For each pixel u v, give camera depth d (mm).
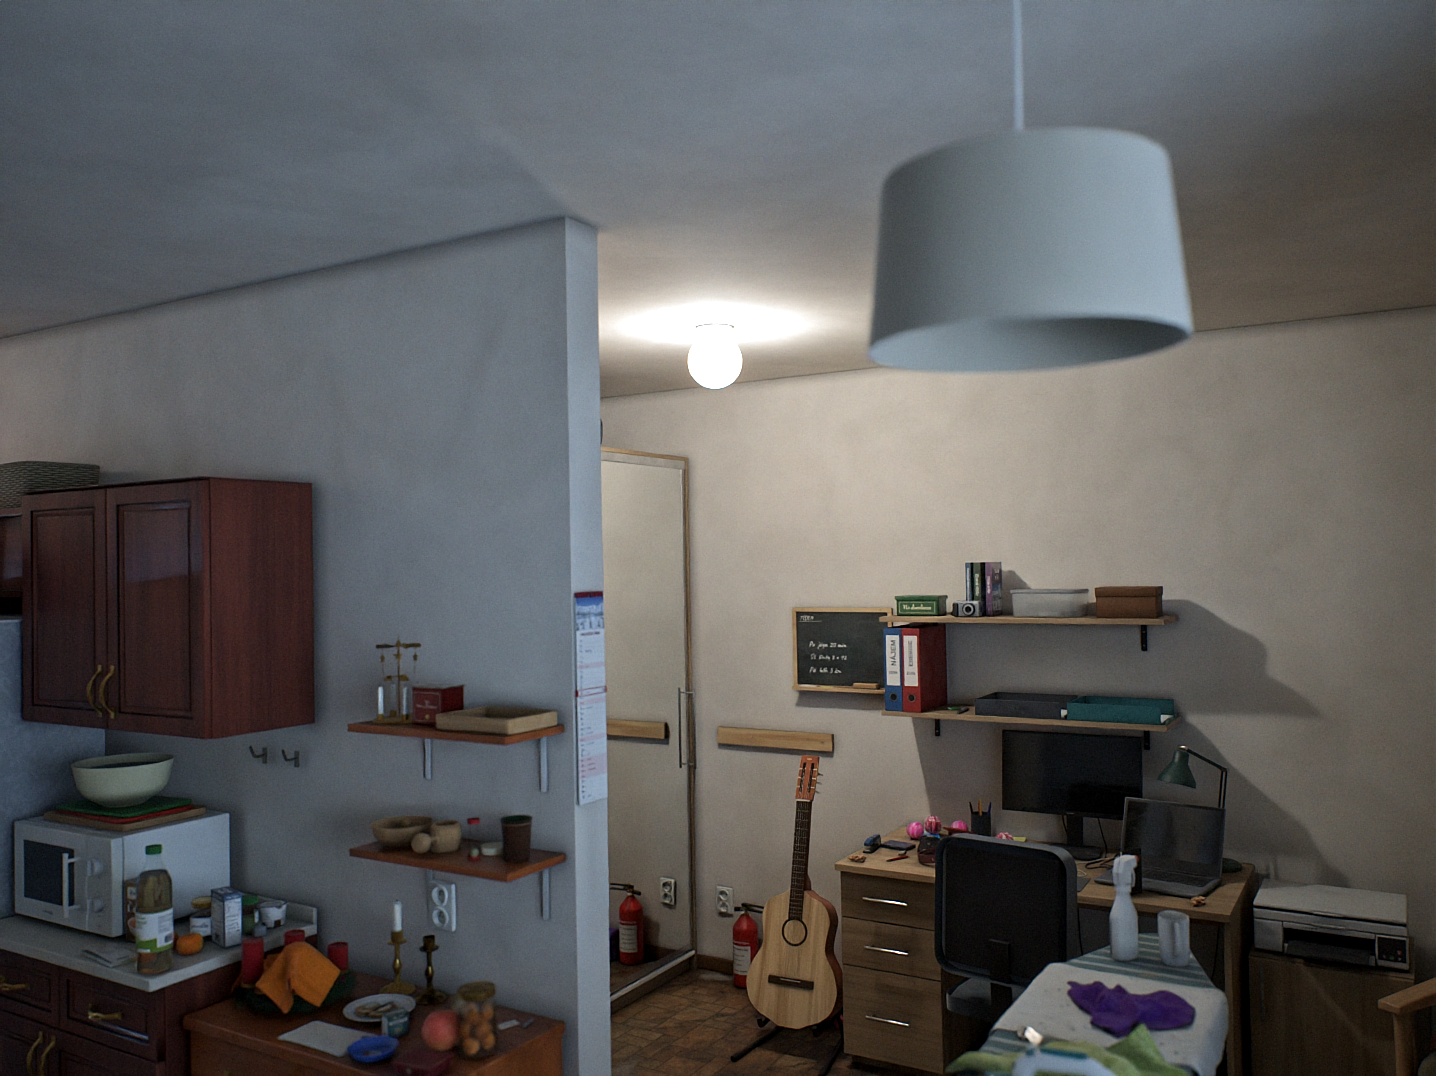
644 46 1763
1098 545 4289
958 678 4564
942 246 1241
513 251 2695
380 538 2916
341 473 2992
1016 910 3304
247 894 3132
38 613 3120
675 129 2102
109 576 2941
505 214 2591
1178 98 2002
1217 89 1967
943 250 1239
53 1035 2830
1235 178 2436
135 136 2088
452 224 2659
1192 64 1864
